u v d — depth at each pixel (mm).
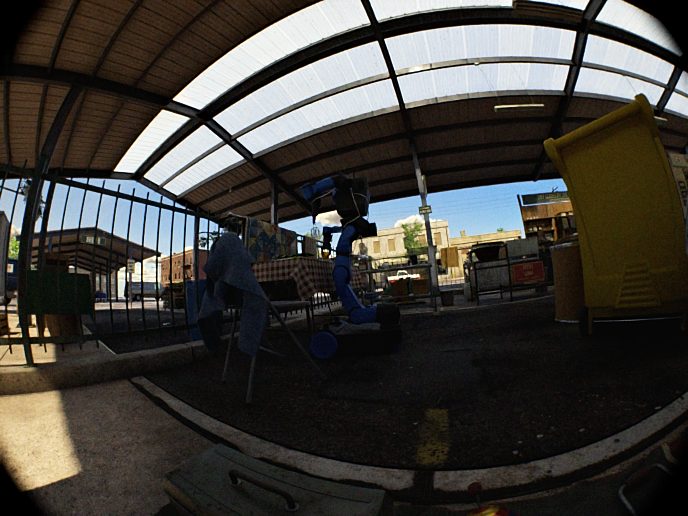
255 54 3687
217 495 221
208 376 1205
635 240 604
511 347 1215
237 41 3128
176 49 2674
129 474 284
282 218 11908
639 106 342
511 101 4612
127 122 4071
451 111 5462
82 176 4793
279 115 5621
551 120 4603
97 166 5156
